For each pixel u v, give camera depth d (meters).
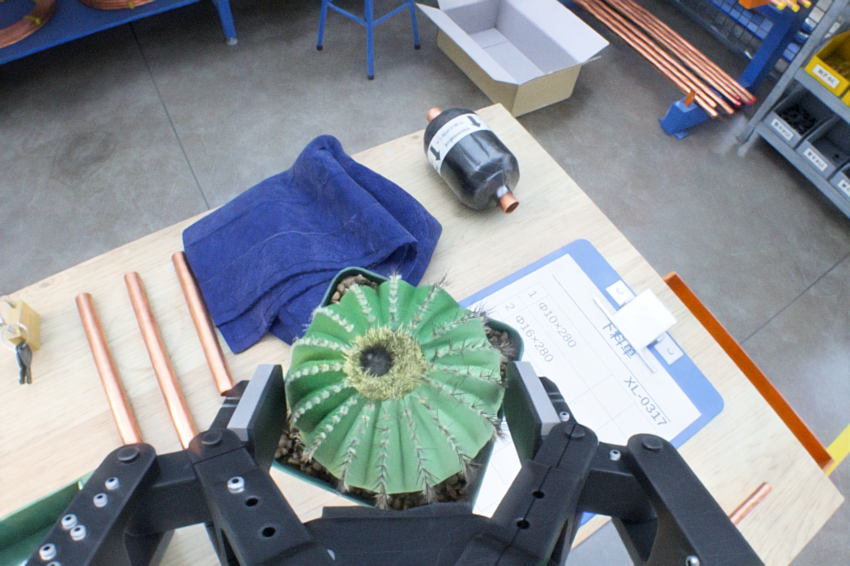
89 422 0.414
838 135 1.770
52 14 1.706
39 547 0.084
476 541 0.084
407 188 0.579
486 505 0.410
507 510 0.094
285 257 0.457
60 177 1.524
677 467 0.113
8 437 0.398
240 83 1.812
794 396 1.368
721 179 1.791
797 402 1.359
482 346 0.164
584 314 0.512
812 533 0.419
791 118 1.817
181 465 0.116
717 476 0.441
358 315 0.166
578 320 0.508
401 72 1.917
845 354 1.457
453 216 0.565
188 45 1.909
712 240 1.635
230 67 1.855
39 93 1.716
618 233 0.575
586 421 0.455
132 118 1.680
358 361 0.154
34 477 0.385
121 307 0.472
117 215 1.469
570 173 1.723
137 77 1.792
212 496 0.095
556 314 0.509
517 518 0.092
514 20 1.993
